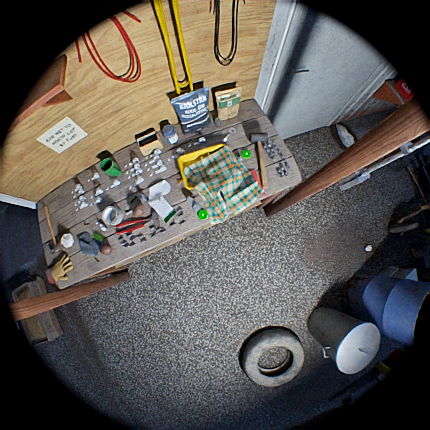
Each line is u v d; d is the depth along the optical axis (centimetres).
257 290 157.8
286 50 65.6
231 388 140.4
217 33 45.8
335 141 184.2
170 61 50.4
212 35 48.4
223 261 161.9
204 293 157.1
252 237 165.6
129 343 147.2
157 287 157.4
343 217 169.3
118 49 39.8
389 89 115.7
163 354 146.3
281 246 164.4
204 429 129.2
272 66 77.4
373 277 133.9
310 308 154.6
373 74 99.3
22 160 53.7
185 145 89.7
